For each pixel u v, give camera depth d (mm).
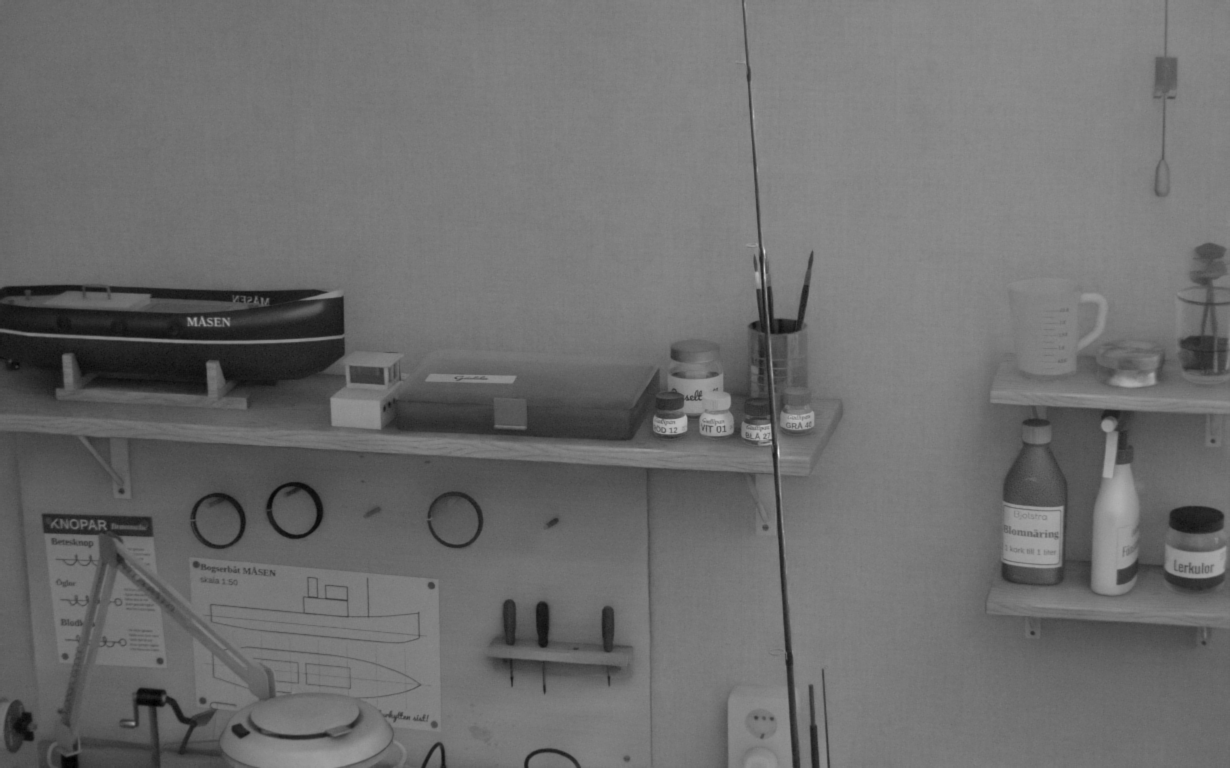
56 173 3712
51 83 3680
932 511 3581
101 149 3689
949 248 3487
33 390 3658
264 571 3787
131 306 3600
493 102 3561
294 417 3535
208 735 3873
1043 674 3608
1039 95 3413
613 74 3518
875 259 3511
